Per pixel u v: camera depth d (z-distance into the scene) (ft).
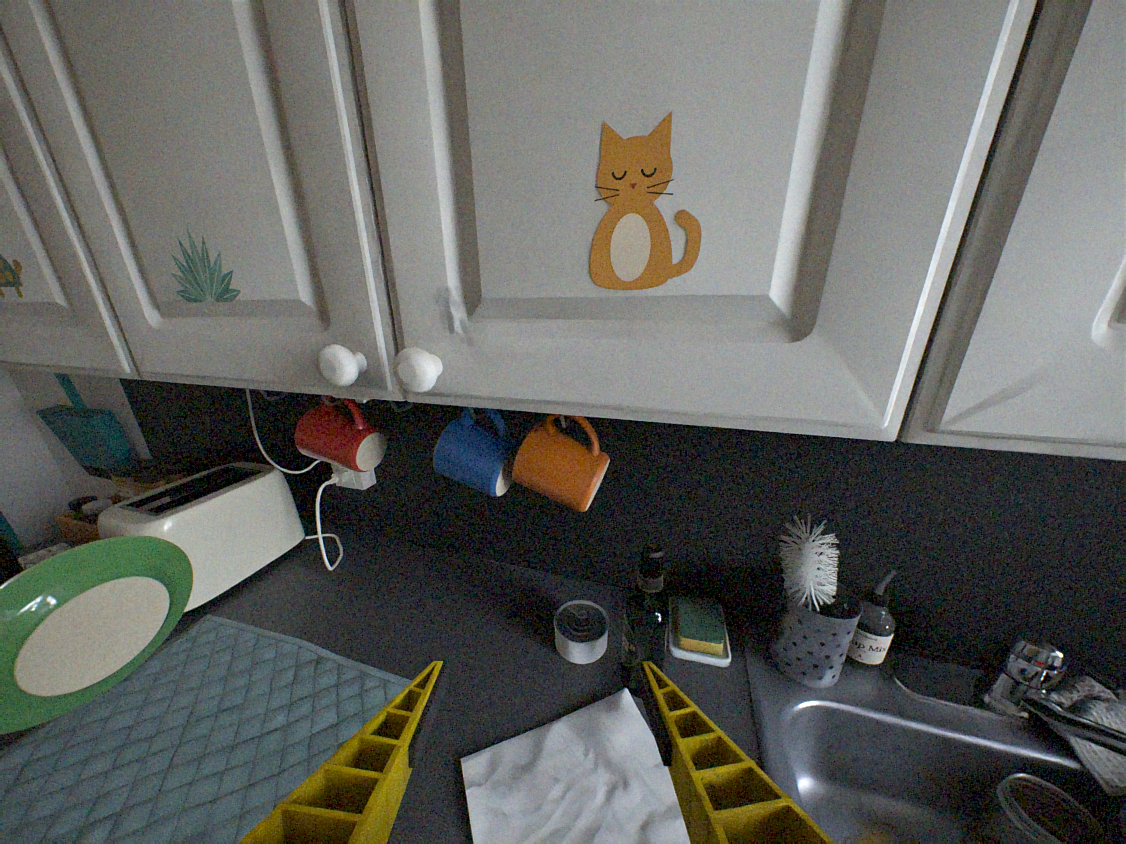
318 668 1.901
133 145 1.134
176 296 1.293
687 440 1.981
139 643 1.505
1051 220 0.628
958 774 1.632
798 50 0.649
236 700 1.762
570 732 1.621
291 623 2.191
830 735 1.763
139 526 2.027
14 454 3.938
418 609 2.280
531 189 0.848
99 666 1.397
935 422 0.772
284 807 0.248
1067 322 0.663
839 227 0.712
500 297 0.954
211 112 1.021
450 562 2.681
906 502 1.770
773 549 2.040
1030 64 0.591
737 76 0.684
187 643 2.048
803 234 0.748
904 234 0.688
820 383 0.807
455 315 1.015
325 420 1.777
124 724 1.666
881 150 0.660
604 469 1.451
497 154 0.845
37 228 1.417
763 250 0.759
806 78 0.658
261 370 1.290
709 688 1.806
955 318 0.716
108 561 1.372
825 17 0.632
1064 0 0.559
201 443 3.245
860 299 0.739
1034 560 1.695
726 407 0.880
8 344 1.711
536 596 2.370
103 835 1.321
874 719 1.684
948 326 0.724
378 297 1.072
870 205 0.688
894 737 1.676
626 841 1.294
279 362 1.253
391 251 1.000
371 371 1.152
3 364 1.806
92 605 1.326
